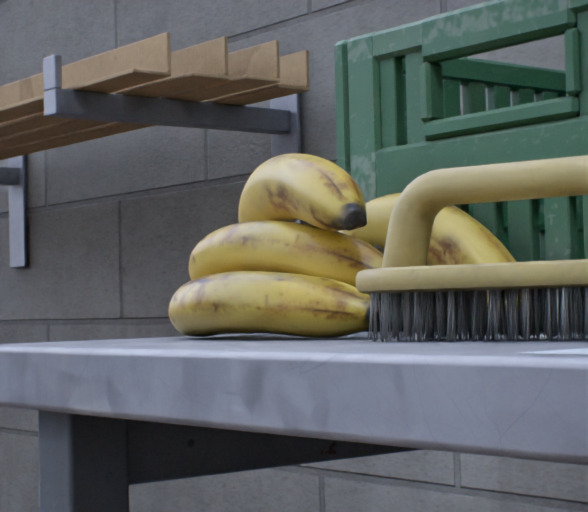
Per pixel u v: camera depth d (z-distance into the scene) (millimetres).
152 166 2052
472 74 980
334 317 700
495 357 455
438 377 474
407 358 488
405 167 855
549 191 603
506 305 608
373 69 880
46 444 772
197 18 1956
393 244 648
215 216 1916
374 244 827
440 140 832
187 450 806
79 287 2231
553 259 761
